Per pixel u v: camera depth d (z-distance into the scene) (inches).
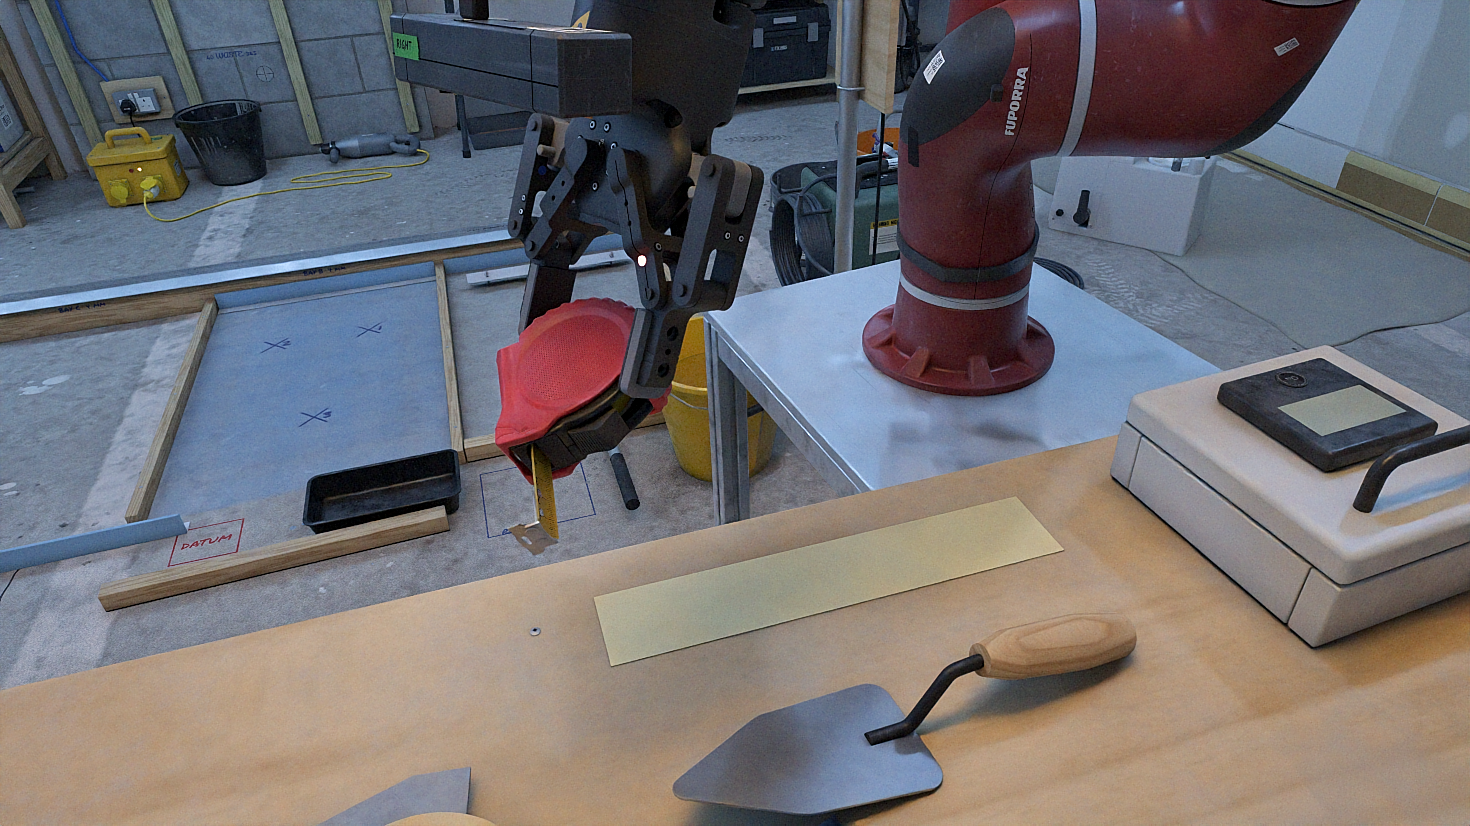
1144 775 18.85
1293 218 118.39
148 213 131.04
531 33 11.88
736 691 20.99
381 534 71.82
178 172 140.34
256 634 22.98
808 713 19.82
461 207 132.49
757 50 159.64
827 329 42.48
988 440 34.91
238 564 69.11
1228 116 28.67
